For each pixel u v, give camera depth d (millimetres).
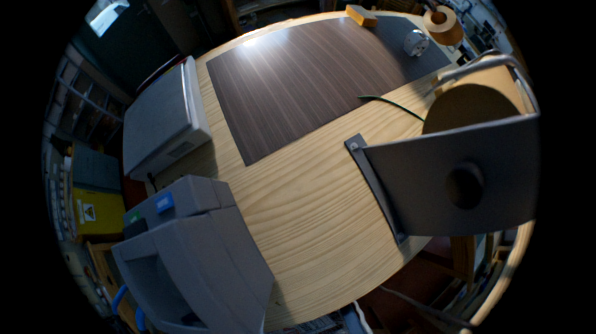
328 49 371
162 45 1287
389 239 260
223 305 90
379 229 267
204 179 200
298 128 317
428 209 167
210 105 338
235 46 386
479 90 61
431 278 879
